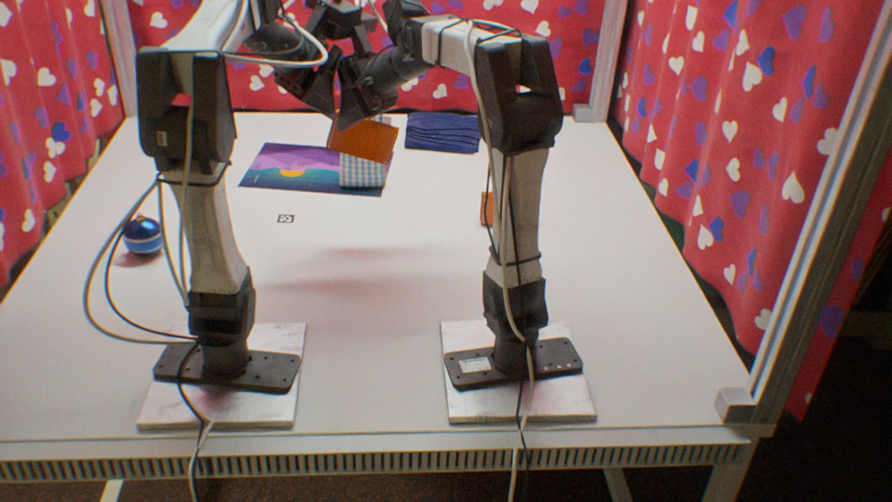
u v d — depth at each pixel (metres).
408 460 1.014
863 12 0.901
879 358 2.425
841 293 0.960
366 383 1.097
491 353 1.117
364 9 1.743
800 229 1.050
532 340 1.069
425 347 1.168
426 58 1.078
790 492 1.969
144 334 1.165
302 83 1.155
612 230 1.473
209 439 1.003
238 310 1.015
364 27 1.226
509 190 0.949
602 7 1.796
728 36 1.286
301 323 1.184
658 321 1.245
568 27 1.799
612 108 2.032
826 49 0.975
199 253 0.959
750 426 1.065
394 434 1.023
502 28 0.980
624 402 1.087
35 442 0.987
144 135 0.849
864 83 0.809
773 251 1.102
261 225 1.435
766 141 1.151
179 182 0.887
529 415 1.042
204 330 1.042
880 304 2.666
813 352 1.020
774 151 1.126
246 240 1.391
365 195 1.544
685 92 1.408
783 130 1.097
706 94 1.363
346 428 1.025
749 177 1.200
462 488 1.936
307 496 1.896
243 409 1.029
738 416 1.055
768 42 1.118
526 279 1.036
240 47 1.782
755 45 1.148
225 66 0.838
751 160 1.189
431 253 1.381
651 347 1.190
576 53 1.843
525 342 1.061
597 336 1.206
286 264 1.334
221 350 1.033
